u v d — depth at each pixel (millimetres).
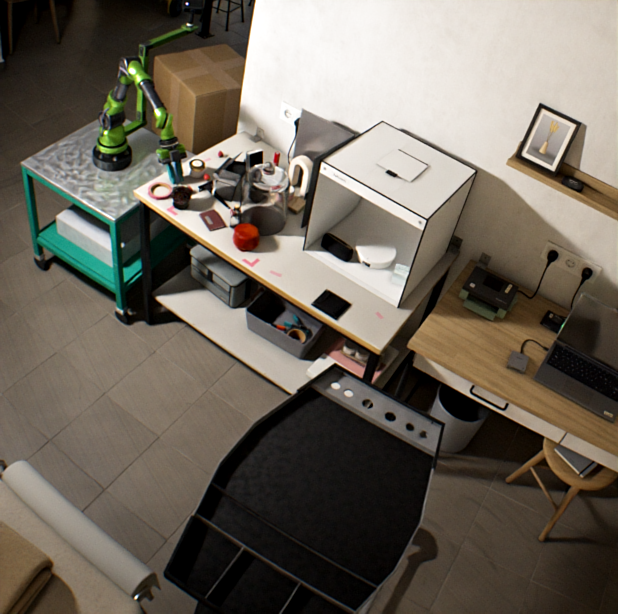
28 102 3290
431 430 1718
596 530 2322
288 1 2256
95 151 2265
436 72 2153
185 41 4564
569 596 2036
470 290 2167
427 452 1649
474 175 2171
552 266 2302
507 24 1991
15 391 1912
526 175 2188
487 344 2053
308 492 1426
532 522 2278
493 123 2153
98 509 1713
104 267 2327
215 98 3209
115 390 2113
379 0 2120
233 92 3296
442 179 2055
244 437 1481
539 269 2328
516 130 2132
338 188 2147
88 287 2449
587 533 2299
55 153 2224
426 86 2189
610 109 1982
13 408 1856
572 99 2015
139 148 2449
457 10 2033
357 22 2186
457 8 2030
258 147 2517
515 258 2347
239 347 2316
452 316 2111
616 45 1892
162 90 3311
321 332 2476
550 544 2212
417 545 2051
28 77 3485
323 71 2324
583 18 1895
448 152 2265
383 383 2426
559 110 2046
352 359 2433
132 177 2291
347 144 2040
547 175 2082
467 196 2225
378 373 2419
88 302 2386
